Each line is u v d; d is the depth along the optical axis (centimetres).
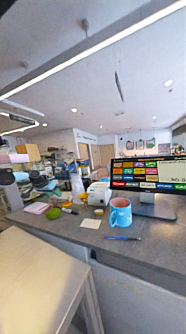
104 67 137.9
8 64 116.6
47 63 103.7
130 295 36.0
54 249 37.1
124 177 50.1
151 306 33.5
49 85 164.7
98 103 235.4
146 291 32.7
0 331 20.1
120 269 34.9
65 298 24.1
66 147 462.7
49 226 44.6
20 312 22.4
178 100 249.7
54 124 363.7
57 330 19.8
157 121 423.1
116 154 641.5
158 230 38.0
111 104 244.9
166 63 138.8
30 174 38.5
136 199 60.2
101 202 56.2
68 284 26.7
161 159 46.4
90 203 59.4
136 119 375.6
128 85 179.2
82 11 77.9
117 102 237.2
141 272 31.8
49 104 223.8
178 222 41.3
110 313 43.7
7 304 23.8
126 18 72.8
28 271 30.5
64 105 233.1
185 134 396.3
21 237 44.0
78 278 27.8
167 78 168.6
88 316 33.0
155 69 147.8
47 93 184.9
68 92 186.5
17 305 23.5
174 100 248.1
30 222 48.3
